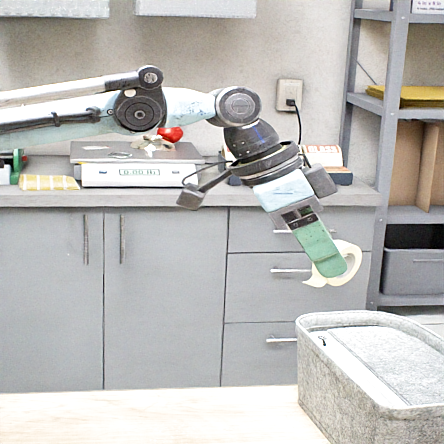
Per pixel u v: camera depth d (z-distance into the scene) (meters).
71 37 2.889
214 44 2.957
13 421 1.176
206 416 1.206
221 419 1.199
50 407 1.218
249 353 2.720
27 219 2.488
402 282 2.878
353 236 2.636
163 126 0.888
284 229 2.600
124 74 0.817
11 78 2.908
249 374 2.745
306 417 1.211
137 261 2.573
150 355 2.679
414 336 1.238
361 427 1.044
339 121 3.102
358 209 2.609
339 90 3.065
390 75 2.606
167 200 2.490
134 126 0.847
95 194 2.462
